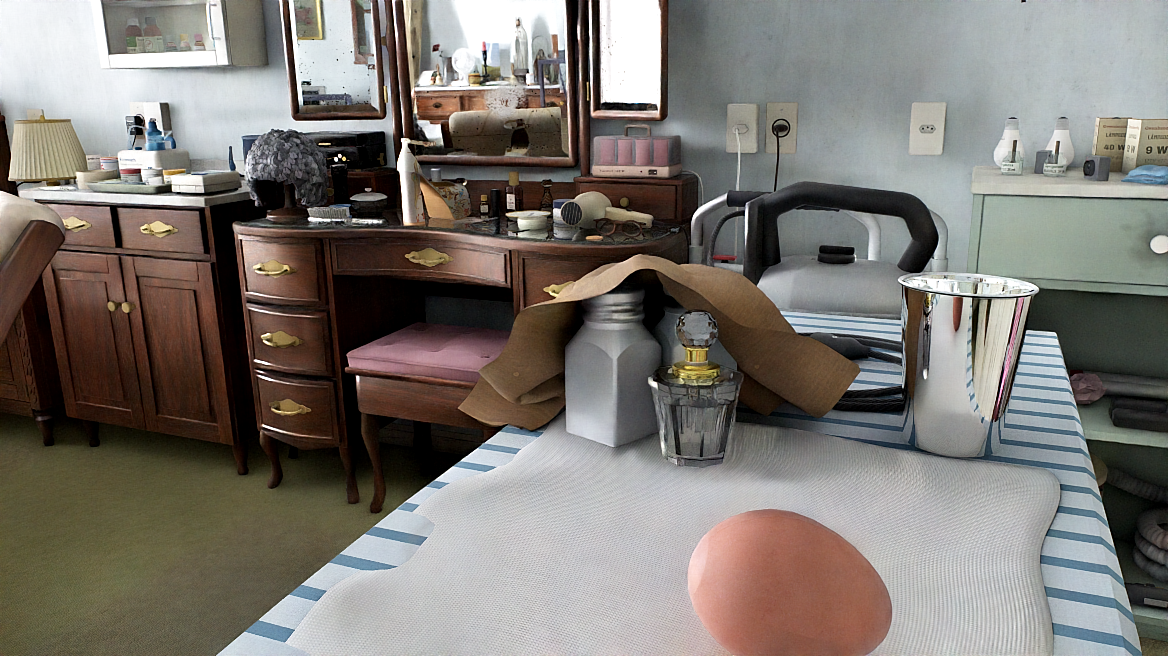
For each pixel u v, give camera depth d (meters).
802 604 0.321
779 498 0.495
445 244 2.205
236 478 2.656
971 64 1.996
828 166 2.167
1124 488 2.029
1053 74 1.940
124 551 2.247
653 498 0.498
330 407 2.385
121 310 2.640
